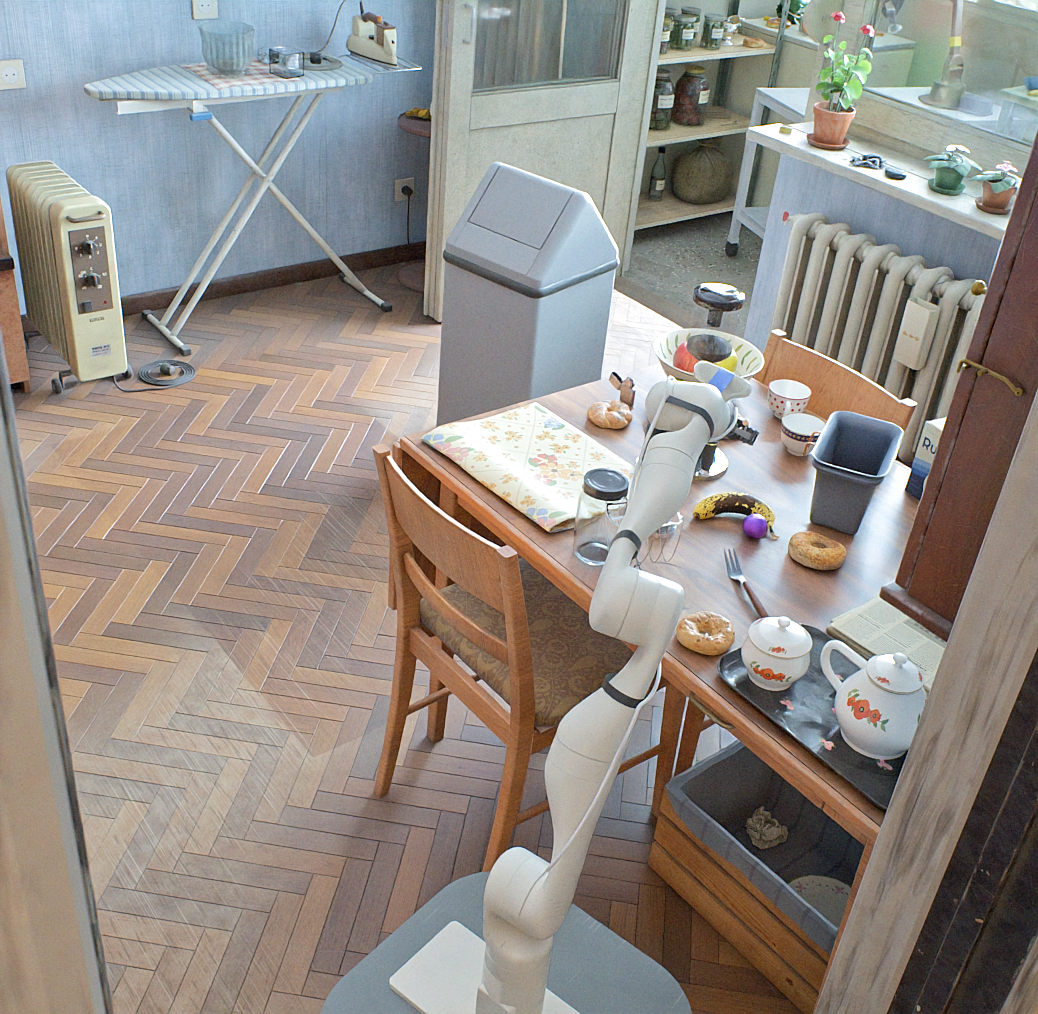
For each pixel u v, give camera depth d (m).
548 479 2.194
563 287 3.303
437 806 2.511
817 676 1.803
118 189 4.046
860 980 1.375
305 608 3.010
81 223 3.451
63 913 0.332
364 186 4.628
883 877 1.306
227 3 3.966
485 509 2.106
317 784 2.532
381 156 4.609
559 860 1.560
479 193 3.375
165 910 2.241
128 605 2.958
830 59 3.776
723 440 2.382
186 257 4.318
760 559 2.050
